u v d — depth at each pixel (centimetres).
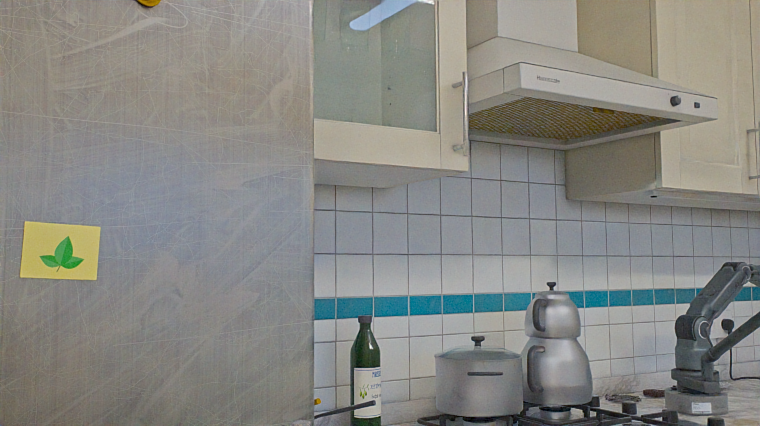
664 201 218.3
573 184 206.7
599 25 200.7
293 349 86.0
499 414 156.2
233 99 84.3
